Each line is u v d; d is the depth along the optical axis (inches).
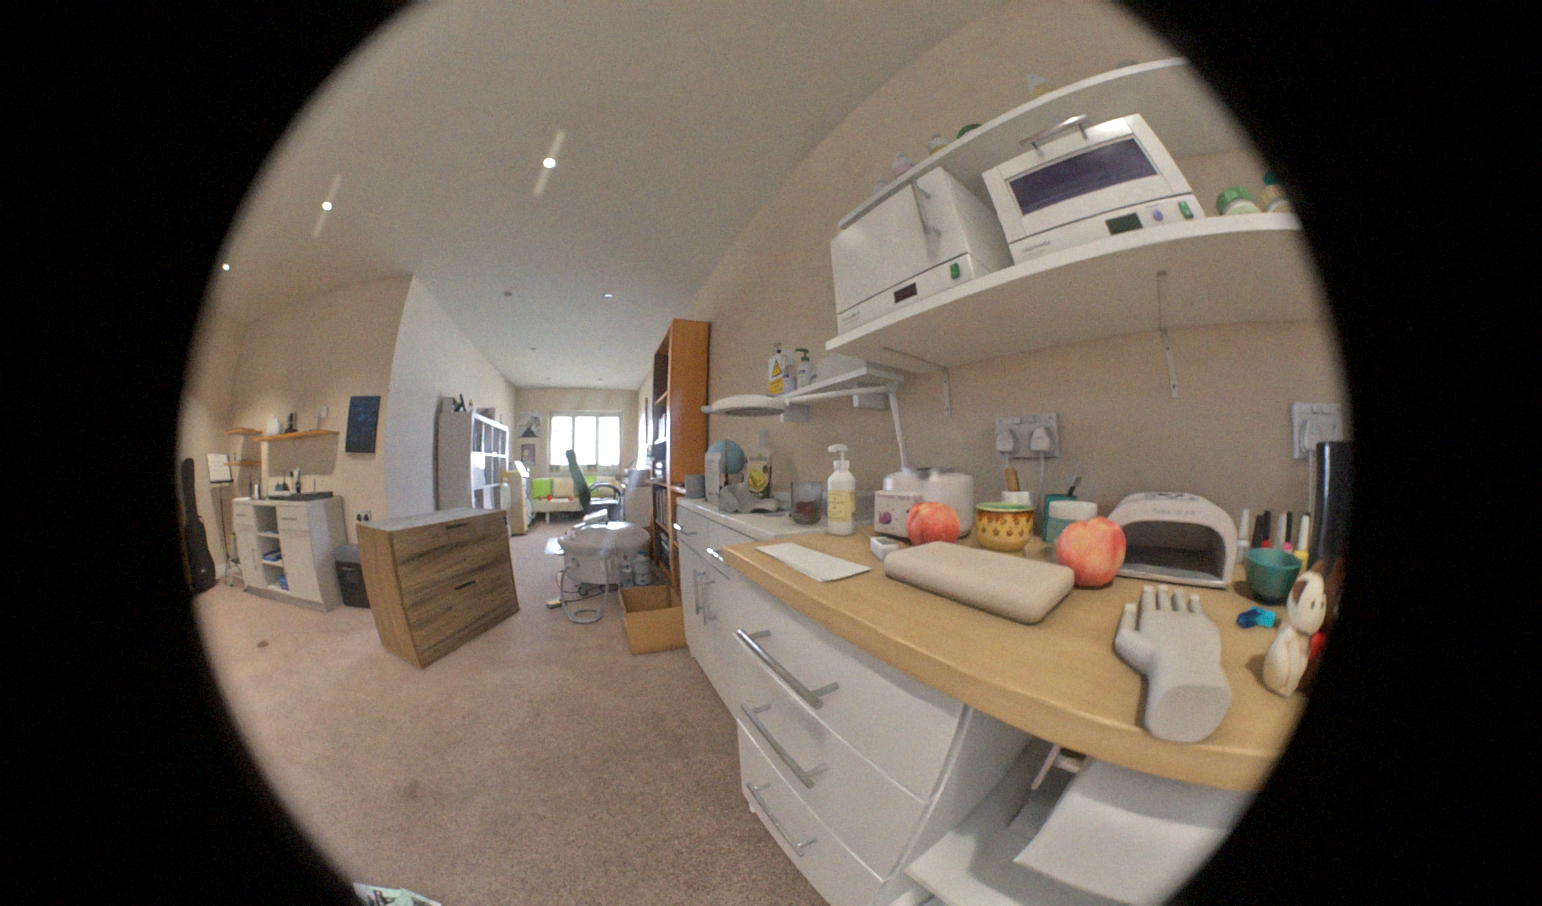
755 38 20.80
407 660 33.87
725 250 83.90
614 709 41.15
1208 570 6.14
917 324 20.94
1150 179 4.39
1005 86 13.79
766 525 31.79
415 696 27.14
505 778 21.44
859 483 43.34
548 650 54.65
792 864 17.37
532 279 82.27
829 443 48.76
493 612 59.49
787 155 48.16
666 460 100.94
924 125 25.43
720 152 46.88
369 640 33.01
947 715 8.08
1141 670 4.14
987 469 27.38
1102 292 11.02
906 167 22.69
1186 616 4.08
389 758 13.09
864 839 9.99
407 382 65.56
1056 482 21.27
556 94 24.12
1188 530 9.32
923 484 22.54
